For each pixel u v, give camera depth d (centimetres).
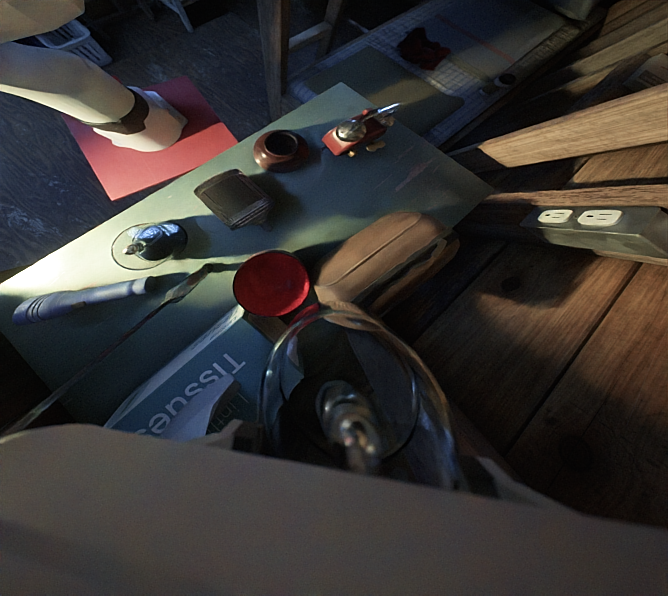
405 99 86.9
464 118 86.2
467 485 6.4
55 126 125.4
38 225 109.9
